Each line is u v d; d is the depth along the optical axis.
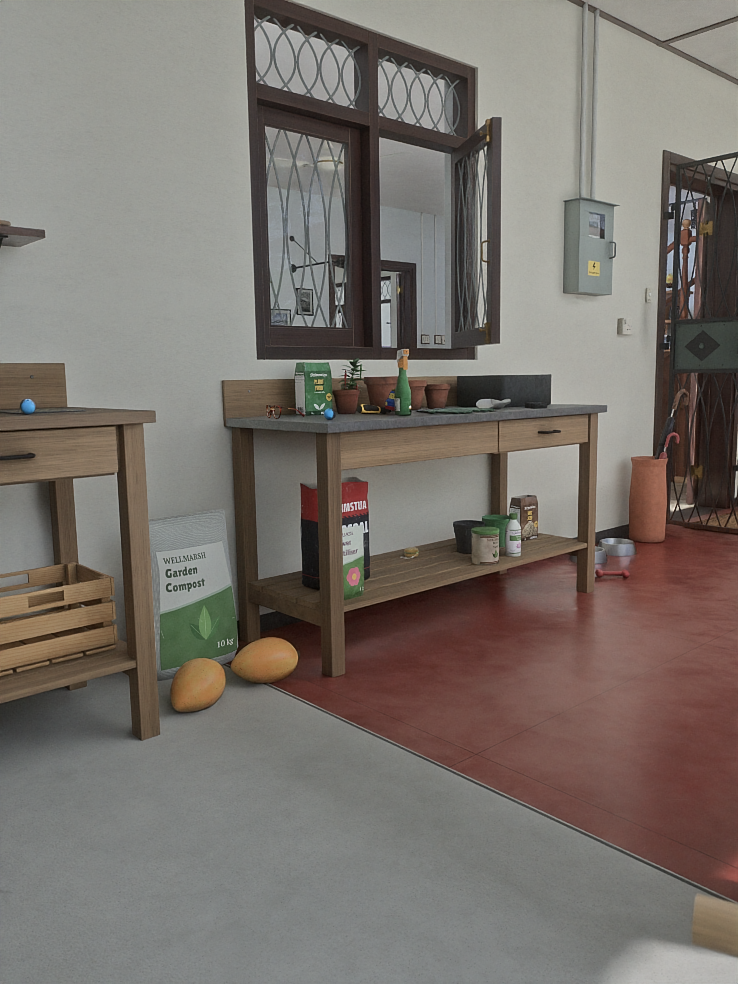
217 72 2.699
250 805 1.802
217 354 2.799
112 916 1.437
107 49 2.450
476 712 2.277
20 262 2.341
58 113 2.373
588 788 1.851
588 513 3.431
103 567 2.596
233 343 2.837
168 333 2.670
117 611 2.642
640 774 1.911
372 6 3.105
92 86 2.431
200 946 1.357
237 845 1.649
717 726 2.162
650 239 4.573
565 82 3.932
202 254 2.725
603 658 2.688
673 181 4.926
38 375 2.385
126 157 2.520
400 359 2.779
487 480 3.822
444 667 2.630
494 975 1.281
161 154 2.596
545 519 4.158
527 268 3.872
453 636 2.939
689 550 4.277
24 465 1.865
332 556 2.507
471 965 1.304
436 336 9.975
